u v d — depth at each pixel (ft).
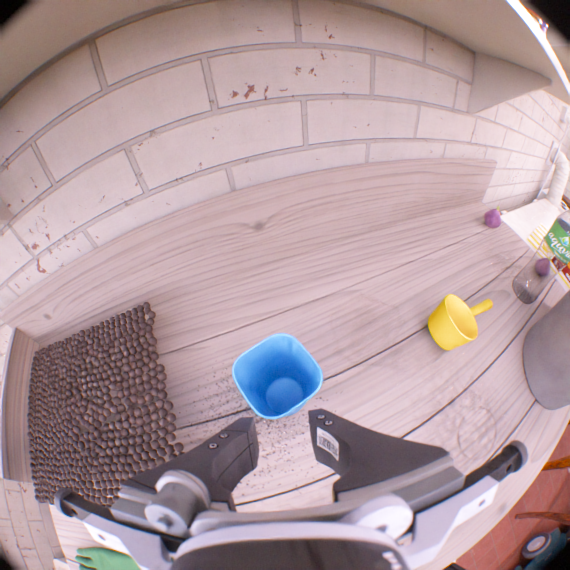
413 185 1.162
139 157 0.706
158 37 0.373
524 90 0.404
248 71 0.596
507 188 1.787
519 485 0.367
